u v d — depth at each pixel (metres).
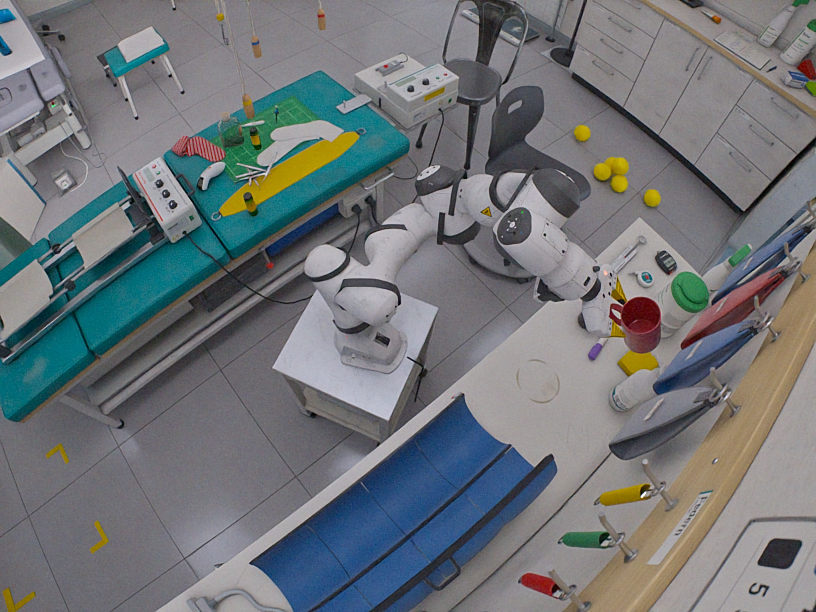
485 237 2.328
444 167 1.130
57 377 1.303
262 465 1.831
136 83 2.928
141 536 1.650
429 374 2.037
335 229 2.093
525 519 0.991
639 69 2.491
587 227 2.433
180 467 1.801
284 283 2.002
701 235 2.465
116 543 1.623
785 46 1.996
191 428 1.880
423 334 1.432
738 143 2.225
